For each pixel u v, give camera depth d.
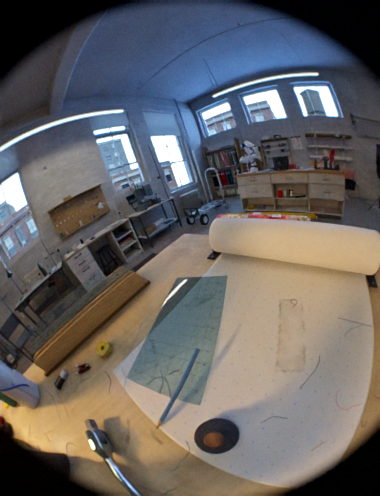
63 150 1.661
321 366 0.118
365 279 0.176
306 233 0.247
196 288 0.377
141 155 3.088
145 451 0.067
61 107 1.108
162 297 0.384
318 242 0.227
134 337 0.288
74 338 0.269
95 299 0.343
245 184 2.697
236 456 0.050
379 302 0.115
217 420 0.106
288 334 0.195
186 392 0.165
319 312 0.196
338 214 1.733
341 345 0.122
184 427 0.110
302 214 1.280
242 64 1.412
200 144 4.568
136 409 0.142
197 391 0.163
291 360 0.155
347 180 2.140
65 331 0.252
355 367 0.075
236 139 3.842
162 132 3.352
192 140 4.235
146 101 2.606
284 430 0.063
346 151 1.820
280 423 0.076
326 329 0.163
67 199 1.923
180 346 0.247
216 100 3.224
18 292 1.349
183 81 2.203
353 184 2.024
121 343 0.278
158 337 0.277
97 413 0.123
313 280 0.261
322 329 0.167
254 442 0.064
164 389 0.175
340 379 0.080
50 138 1.338
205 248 0.541
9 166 0.861
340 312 0.169
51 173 1.631
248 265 0.388
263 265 0.367
